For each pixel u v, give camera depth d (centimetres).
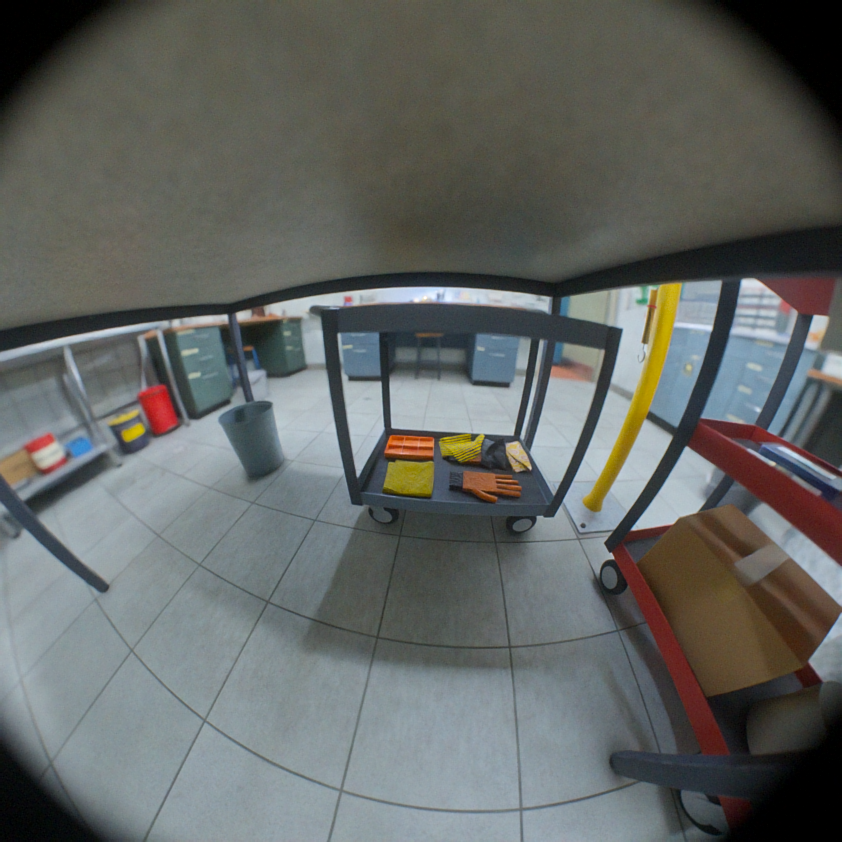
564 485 45.5
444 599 43.3
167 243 16.3
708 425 22.4
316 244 33.4
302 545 55.8
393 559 54.0
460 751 14.5
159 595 29.9
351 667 28.5
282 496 73.9
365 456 100.7
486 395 183.7
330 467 92.3
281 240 28.4
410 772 11.8
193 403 130.4
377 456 78.1
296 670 26.1
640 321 162.6
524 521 56.4
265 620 34.3
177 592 32.9
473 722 18.9
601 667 22.0
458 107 6.9
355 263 49.7
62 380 49.9
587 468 86.6
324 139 9.5
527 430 83.1
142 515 50.8
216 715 13.6
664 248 16.5
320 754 13.0
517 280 58.9
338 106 6.5
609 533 53.4
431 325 35.1
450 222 27.1
